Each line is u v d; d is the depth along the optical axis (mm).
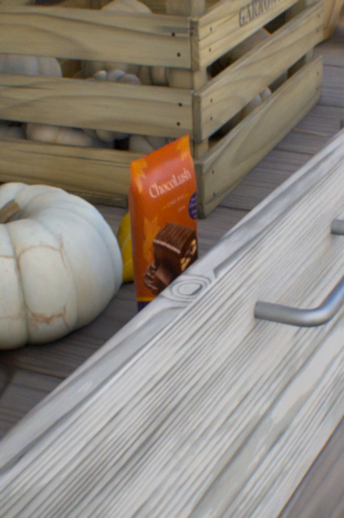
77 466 492
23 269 926
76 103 1233
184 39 1151
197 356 591
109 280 984
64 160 1271
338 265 789
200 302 583
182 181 879
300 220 701
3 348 957
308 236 720
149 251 866
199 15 1152
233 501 678
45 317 939
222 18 1194
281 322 650
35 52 1226
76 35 1197
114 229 1216
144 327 551
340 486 894
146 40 1168
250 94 1312
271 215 671
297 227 698
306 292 735
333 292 664
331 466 861
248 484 697
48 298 934
